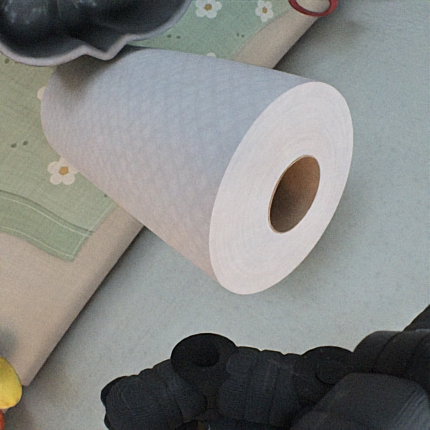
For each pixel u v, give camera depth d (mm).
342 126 203
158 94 189
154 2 257
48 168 330
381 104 397
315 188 213
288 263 229
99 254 423
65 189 354
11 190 311
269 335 340
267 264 210
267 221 189
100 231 410
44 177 331
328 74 454
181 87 183
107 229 416
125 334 412
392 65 414
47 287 389
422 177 336
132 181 199
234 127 153
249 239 185
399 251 317
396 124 376
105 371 400
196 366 69
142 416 61
